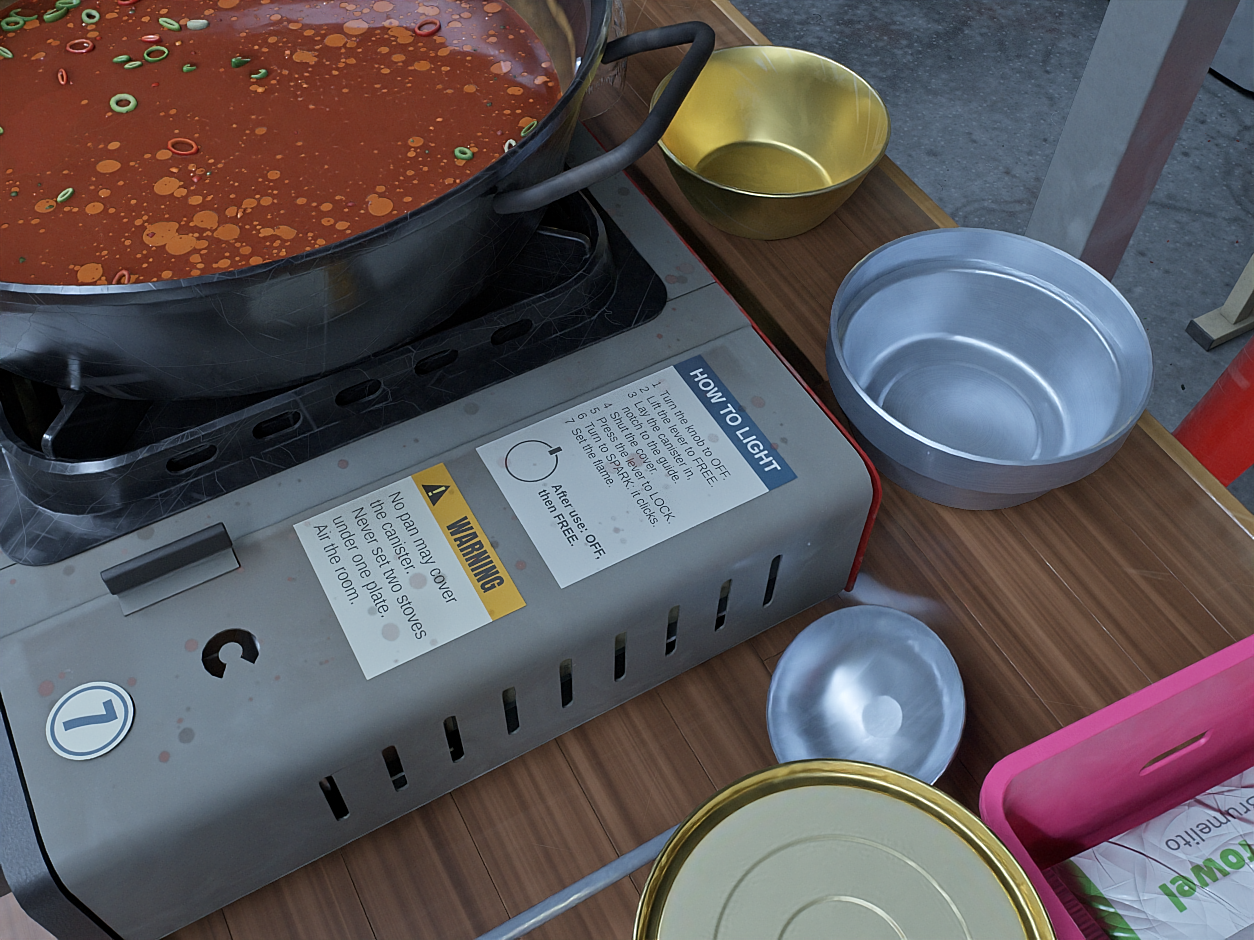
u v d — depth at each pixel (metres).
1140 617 0.476
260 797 0.345
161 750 0.340
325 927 0.401
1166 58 0.821
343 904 0.405
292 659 0.358
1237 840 0.382
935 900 0.299
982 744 0.443
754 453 0.406
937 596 0.480
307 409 0.405
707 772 0.435
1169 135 0.897
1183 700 0.368
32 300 0.316
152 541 0.387
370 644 0.361
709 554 0.387
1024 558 0.492
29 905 0.323
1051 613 0.476
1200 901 0.369
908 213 0.615
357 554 0.380
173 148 0.428
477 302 0.463
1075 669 0.462
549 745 0.441
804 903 0.298
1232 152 1.806
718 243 0.600
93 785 0.334
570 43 0.439
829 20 1.994
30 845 0.324
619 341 0.441
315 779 0.354
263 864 0.377
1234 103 1.877
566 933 0.401
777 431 0.412
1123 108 0.867
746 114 0.632
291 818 0.364
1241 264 1.661
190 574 0.374
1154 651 0.467
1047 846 0.404
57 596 0.374
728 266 0.590
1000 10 2.019
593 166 0.339
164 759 0.339
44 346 0.347
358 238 0.327
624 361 0.435
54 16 0.474
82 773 0.336
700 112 0.622
